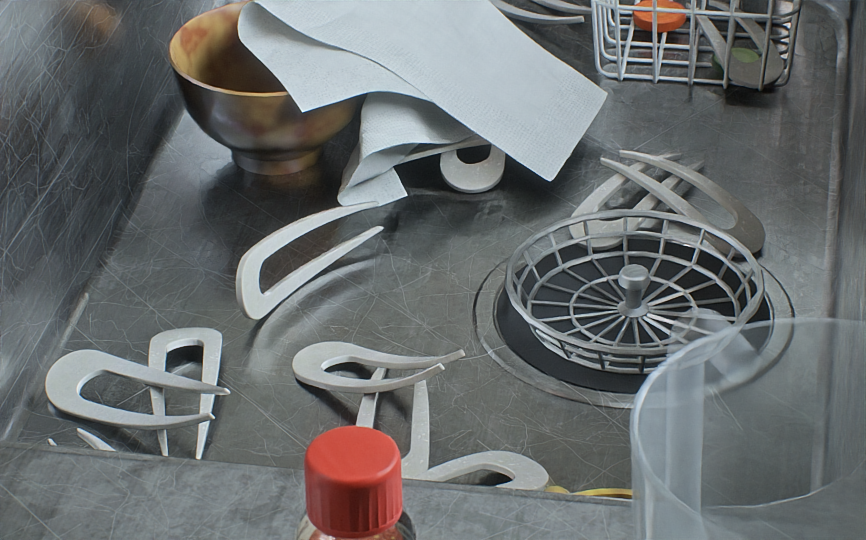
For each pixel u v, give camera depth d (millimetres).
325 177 1317
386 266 1242
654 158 1293
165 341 1173
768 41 1356
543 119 1309
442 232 1268
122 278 1237
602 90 1347
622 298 1210
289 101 1263
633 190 1300
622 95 1388
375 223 1277
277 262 1247
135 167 1312
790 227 1266
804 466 1097
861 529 771
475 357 1173
